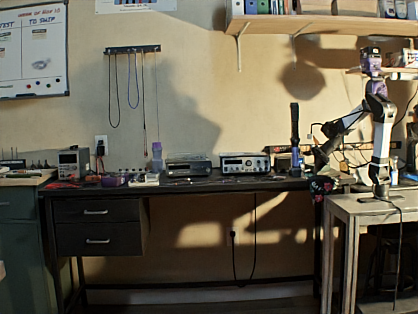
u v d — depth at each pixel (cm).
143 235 218.8
